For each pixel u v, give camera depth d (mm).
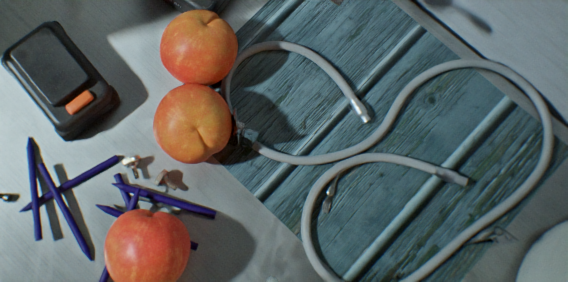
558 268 677
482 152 815
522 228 792
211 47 767
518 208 798
